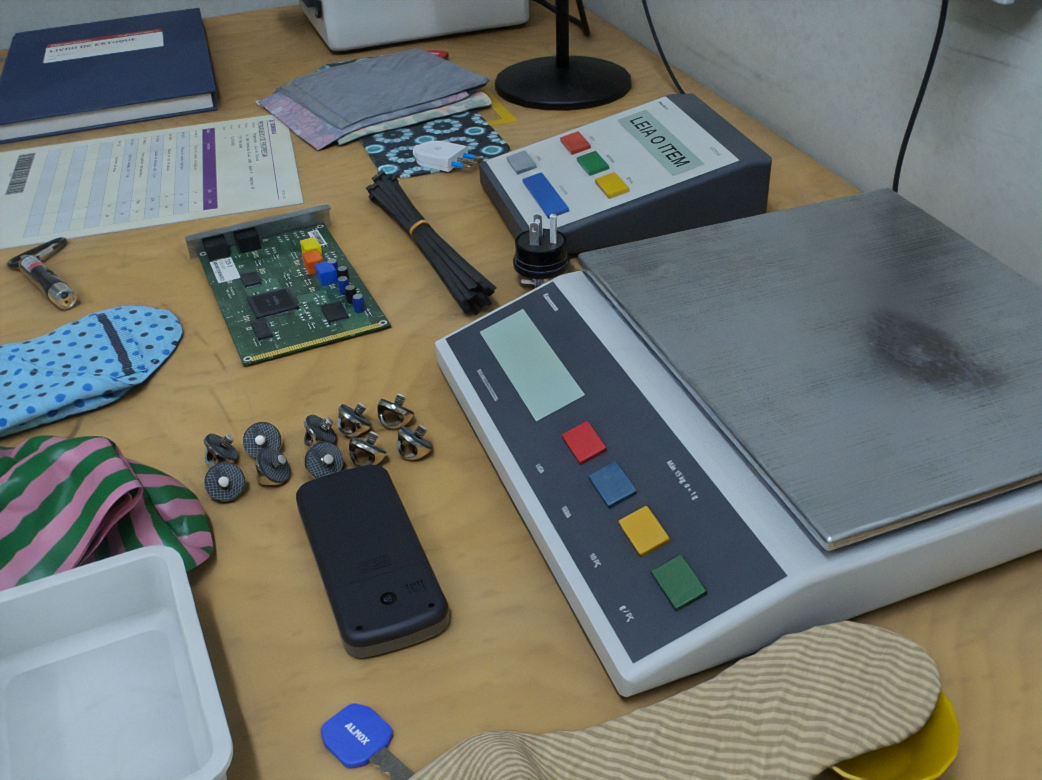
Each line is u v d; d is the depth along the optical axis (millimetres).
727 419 500
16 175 917
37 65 1101
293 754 430
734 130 801
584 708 444
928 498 450
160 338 682
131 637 479
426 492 559
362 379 646
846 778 392
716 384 523
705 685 441
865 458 473
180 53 1111
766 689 421
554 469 527
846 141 851
